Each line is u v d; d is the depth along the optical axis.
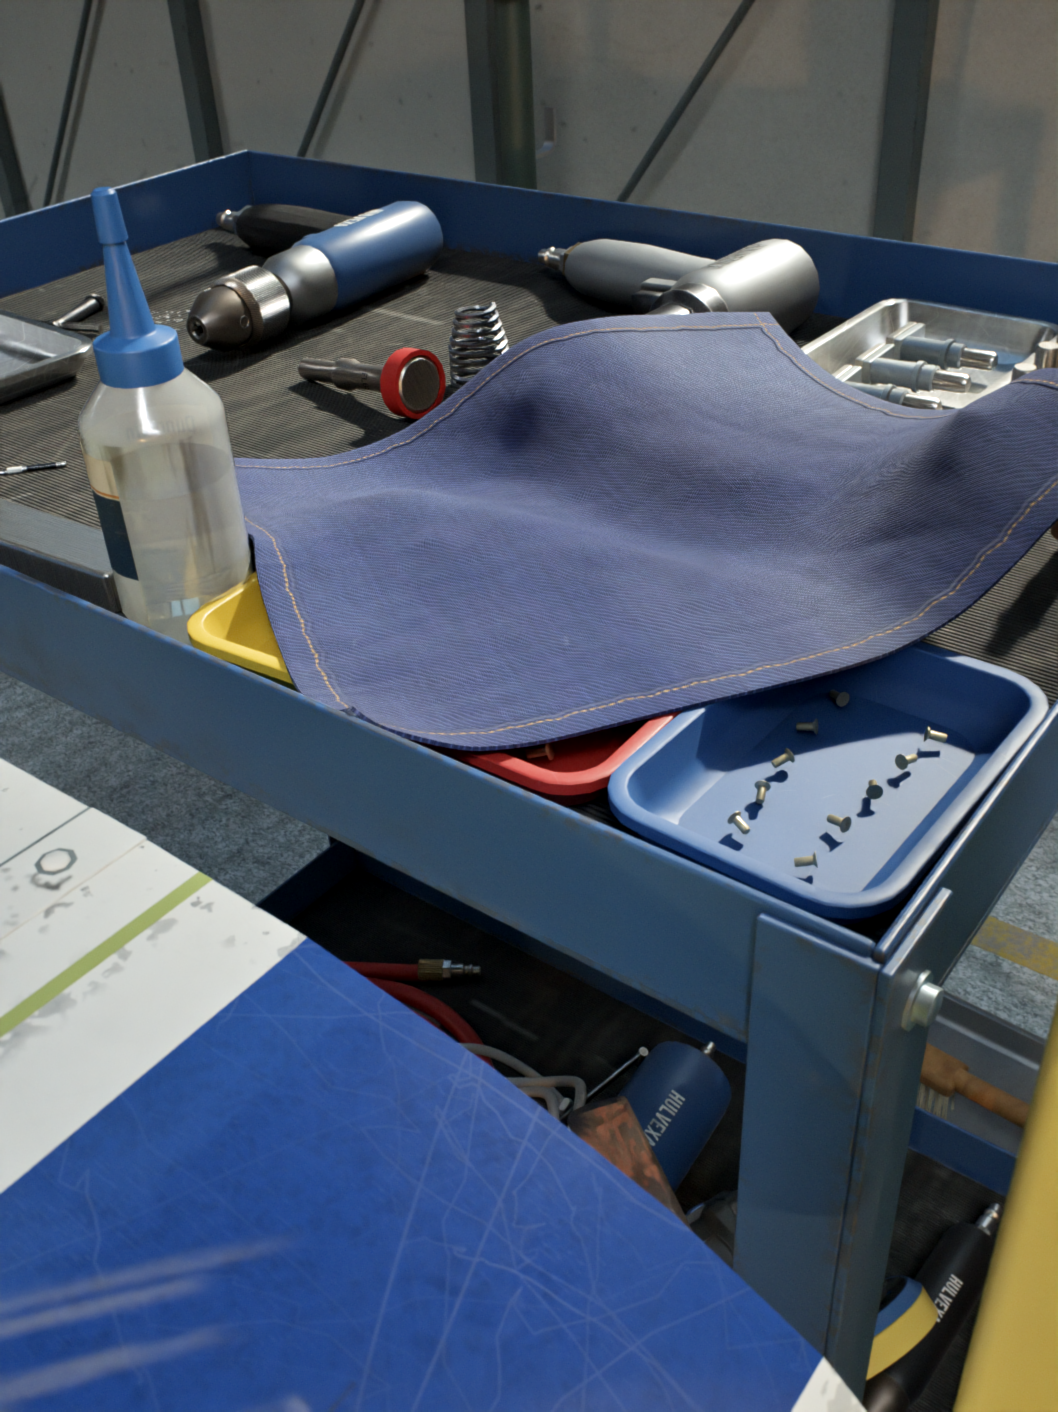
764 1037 0.291
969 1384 0.199
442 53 2.356
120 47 2.839
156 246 0.850
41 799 0.280
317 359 0.631
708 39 2.116
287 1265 0.199
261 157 0.876
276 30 2.559
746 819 0.356
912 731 0.385
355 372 0.607
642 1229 0.212
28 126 3.154
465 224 0.800
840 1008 0.272
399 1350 0.193
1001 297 0.629
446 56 2.354
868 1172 0.297
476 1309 0.199
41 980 0.238
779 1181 0.313
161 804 1.646
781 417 0.533
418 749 0.325
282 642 0.408
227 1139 0.214
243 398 0.627
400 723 0.359
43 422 0.615
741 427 0.523
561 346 0.551
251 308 0.653
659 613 0.410
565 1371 0.195
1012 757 0.347
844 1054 0.278
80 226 0.802
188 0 2.622
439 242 0.756
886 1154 0.307
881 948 0.263
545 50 2.301
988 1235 0.858
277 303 0.664
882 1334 0.741
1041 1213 0.171
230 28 2.627
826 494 0.470
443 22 2.324
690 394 0.542
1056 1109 0.161
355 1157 0.213
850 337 0.613
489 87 2.283
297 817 0.374
